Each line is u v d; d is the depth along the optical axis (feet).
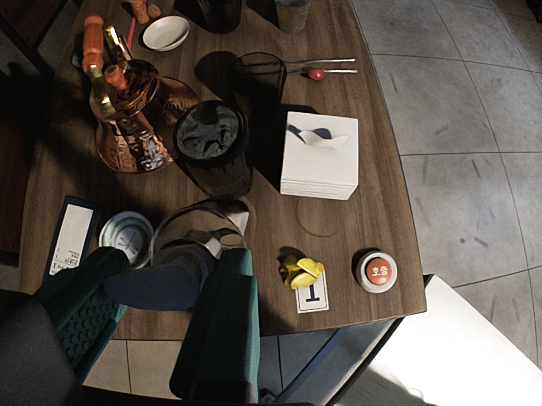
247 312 0.251
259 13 1.946
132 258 1.412
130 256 1.416
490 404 1.551
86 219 1.480
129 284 0.312
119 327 1.336
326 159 1.348
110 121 1.251
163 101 1.373
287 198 1.543
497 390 1.579
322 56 1.824
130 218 1.455
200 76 1.767
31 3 1.945
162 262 0.366
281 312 1.380
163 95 1.365
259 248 1.468
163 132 1.443
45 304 0.234
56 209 1.508
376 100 1.730
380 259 1.395
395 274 1.390
